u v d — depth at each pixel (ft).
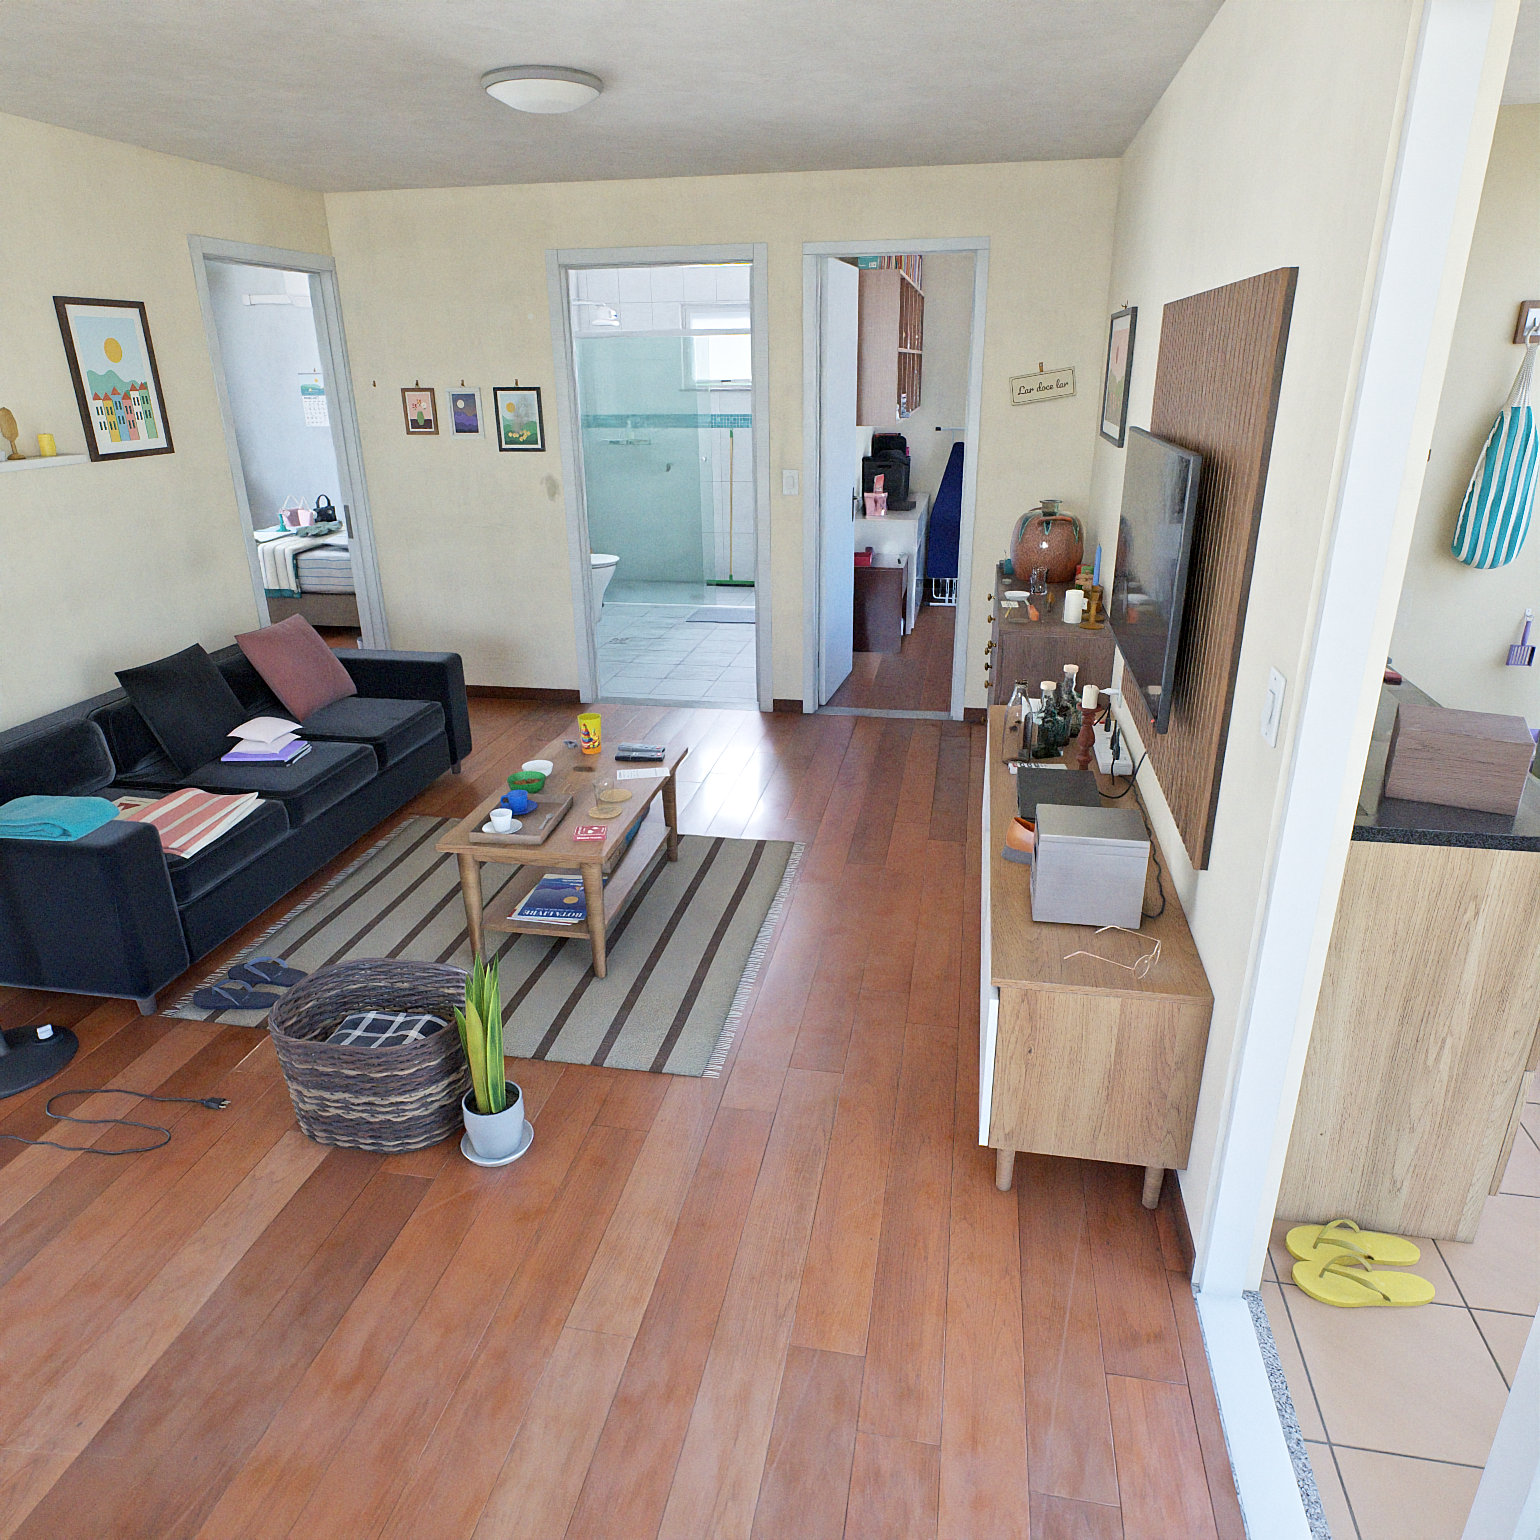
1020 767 9.874
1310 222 5.526
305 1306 6.673
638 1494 5.539
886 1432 5.844
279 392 28.958
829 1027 9.406
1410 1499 5.469
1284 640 5.562
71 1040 9.260
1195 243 8.641
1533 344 14.078
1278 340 5.824
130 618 13.036
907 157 14.014
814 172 14.941
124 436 12.739
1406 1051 6.638
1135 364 11.722
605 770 11.528
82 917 9.193
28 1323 6.577
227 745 12.265
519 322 16.435
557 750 12.143
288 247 15.565
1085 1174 7.675
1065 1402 6.000
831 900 11.626
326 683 13.936
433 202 16.041
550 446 17.036
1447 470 14.789
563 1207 7.434
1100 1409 5.957
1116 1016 6.747
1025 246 14.779
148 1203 7.513
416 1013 8.815
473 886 10.066
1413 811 6.377
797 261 15.390
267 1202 7.510
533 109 10.108
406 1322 6.554
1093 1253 6.996
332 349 17.018
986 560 16.396
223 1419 5.961
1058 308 14.976
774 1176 7.692
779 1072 8.818
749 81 10.131
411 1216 7.372
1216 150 8.019
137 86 10.044
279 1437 5.858
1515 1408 3.095
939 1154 7.886
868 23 8.435
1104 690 11.421
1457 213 4.527
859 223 15.064
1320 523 5.087
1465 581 15.246
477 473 17.423
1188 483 6.650
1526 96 12.835
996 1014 6.912
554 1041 9.231
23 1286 6.844
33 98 10.439
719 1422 5.910
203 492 14.141
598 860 9.546
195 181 13.685
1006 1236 7.141
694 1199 7.490
